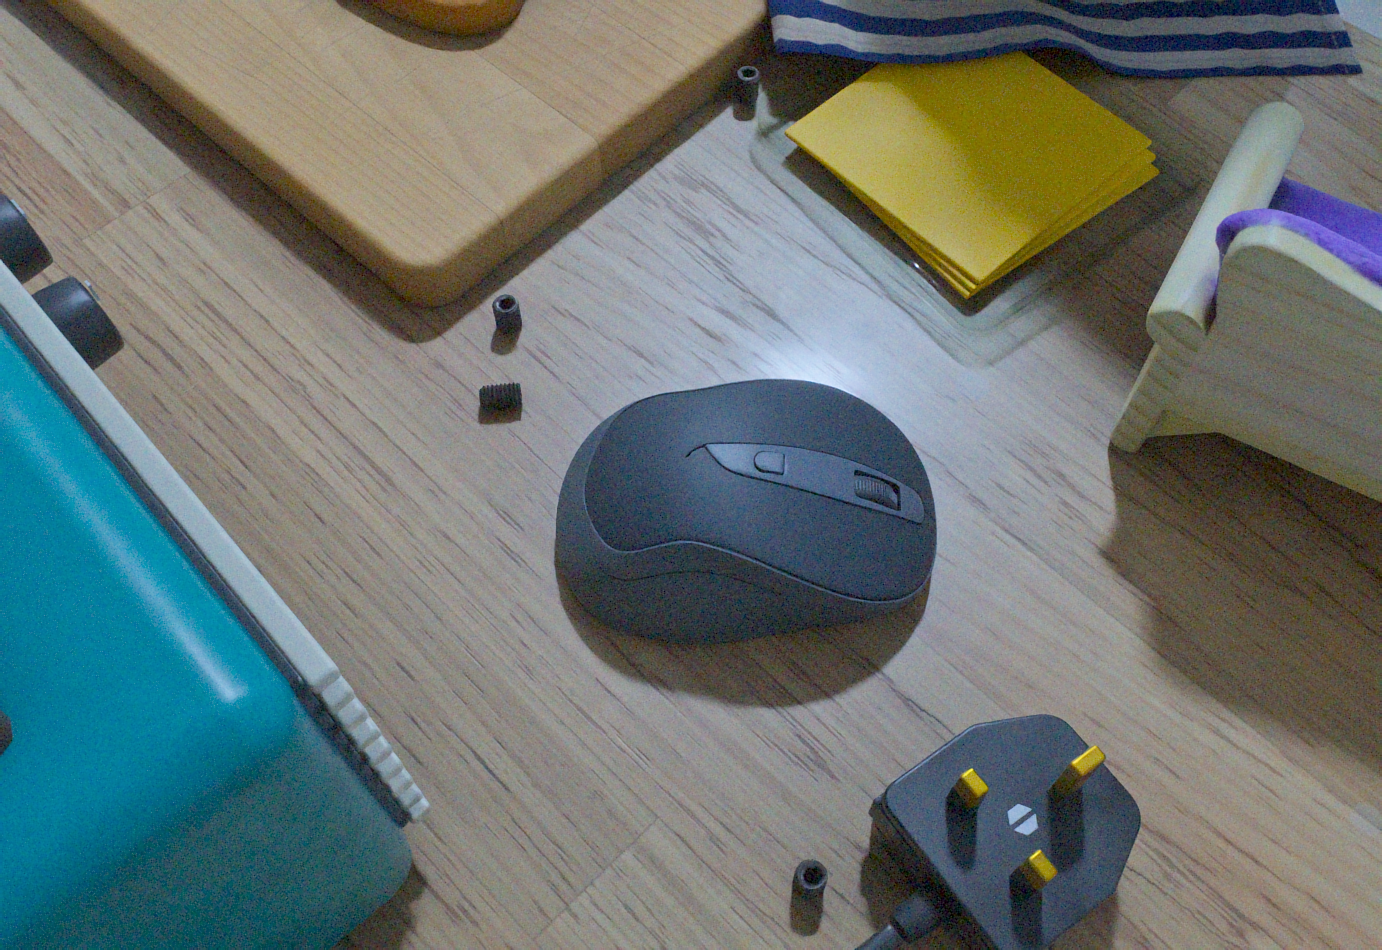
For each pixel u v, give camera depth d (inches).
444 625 14.29
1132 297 16.44
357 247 16.19
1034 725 12.59
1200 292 13.22
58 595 8.96
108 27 17.47
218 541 9.75
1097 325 16.23
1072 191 16.72
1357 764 13.59
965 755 12.45
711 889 12.96
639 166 17.43
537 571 14.60
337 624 14.29
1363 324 11.96
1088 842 12.06
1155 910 12.88
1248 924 12.82
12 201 14.51
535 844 13.16
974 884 11.88
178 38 17.31
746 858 13.11
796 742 13.68
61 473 9.47
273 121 16.62
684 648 14.17
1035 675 14.04
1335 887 13.00
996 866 11.96
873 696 13.92
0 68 18.23
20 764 8.40
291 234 16.86
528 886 12.97
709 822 13.28
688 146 17.60
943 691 13.95
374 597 14.44
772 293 16.44
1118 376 15.87
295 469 15.21
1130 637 14.26
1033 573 14.62
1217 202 13.84
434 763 13.56
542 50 17.24
